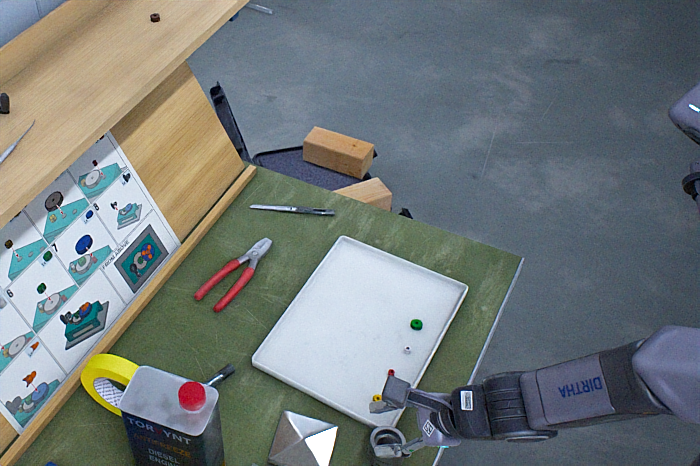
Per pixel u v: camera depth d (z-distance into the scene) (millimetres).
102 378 1098
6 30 1093
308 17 3502
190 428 884
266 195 1431
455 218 2502
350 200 1404
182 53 1101
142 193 1297
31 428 1093
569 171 2623
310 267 1293
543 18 3338
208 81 3188
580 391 646
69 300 1177
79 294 1191
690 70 2984
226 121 2240
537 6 3414
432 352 1133
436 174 2663
